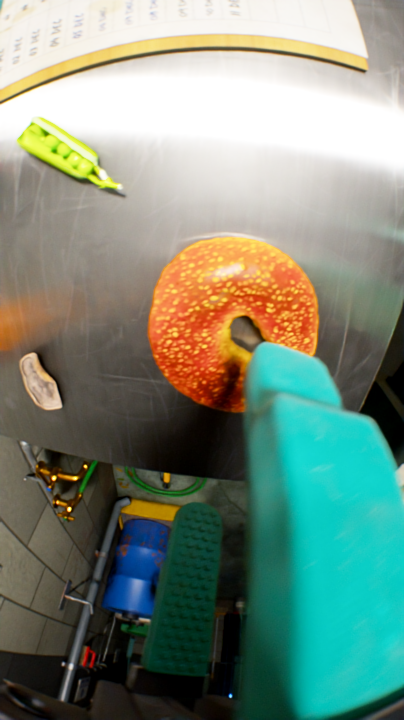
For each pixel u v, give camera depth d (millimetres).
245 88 90
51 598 752
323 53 65
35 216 136
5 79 80
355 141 95
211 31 68
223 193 123
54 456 882
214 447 213
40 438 239
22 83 84
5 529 564
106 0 51
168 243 140
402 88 65
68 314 168
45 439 238
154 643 56
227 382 150
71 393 202
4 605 469
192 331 132
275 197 120
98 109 101
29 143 109
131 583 1281
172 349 138
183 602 71
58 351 184
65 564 921
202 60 82
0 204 132
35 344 183
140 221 135
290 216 124
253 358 62
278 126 99
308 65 75
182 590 75
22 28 56
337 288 140
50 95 94
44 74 83
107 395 198
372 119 84
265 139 105
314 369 59
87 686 867
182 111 101
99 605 1336
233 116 100
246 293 120
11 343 185
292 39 64
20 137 104
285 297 120
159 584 79
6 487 595
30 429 234
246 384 61
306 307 123
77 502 781
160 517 1664
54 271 154
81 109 101
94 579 1175
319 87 82
